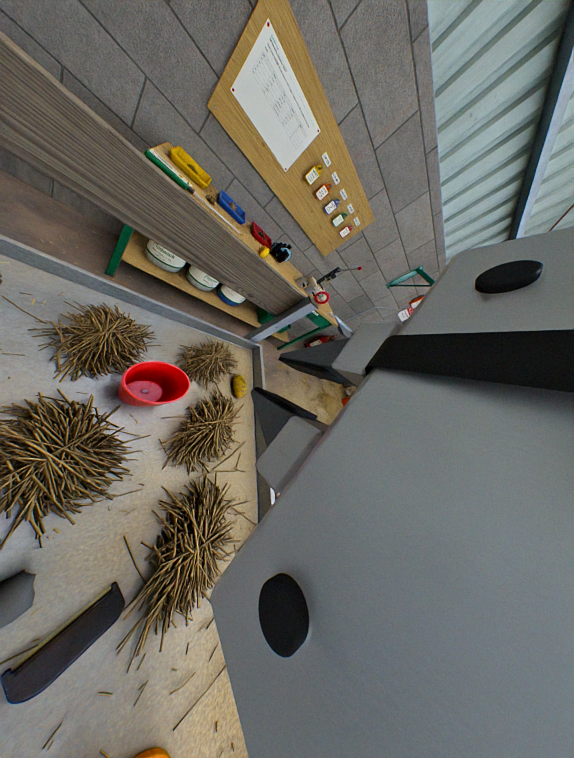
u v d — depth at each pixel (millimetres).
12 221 1017
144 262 1314
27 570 214
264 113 992
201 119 1001
